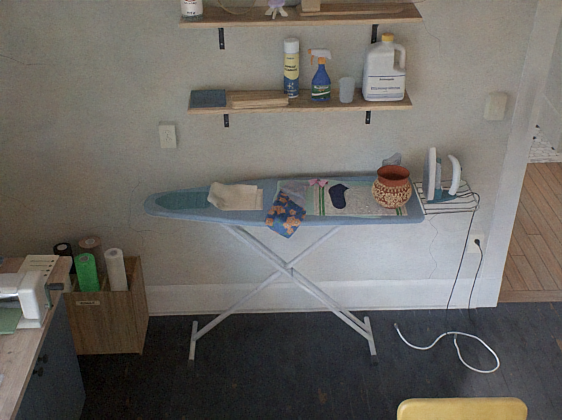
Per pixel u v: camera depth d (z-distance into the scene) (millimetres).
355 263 3622
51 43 2938
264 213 2994
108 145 3208
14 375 2274
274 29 2921
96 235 3487
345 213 2976
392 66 2860
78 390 3061
